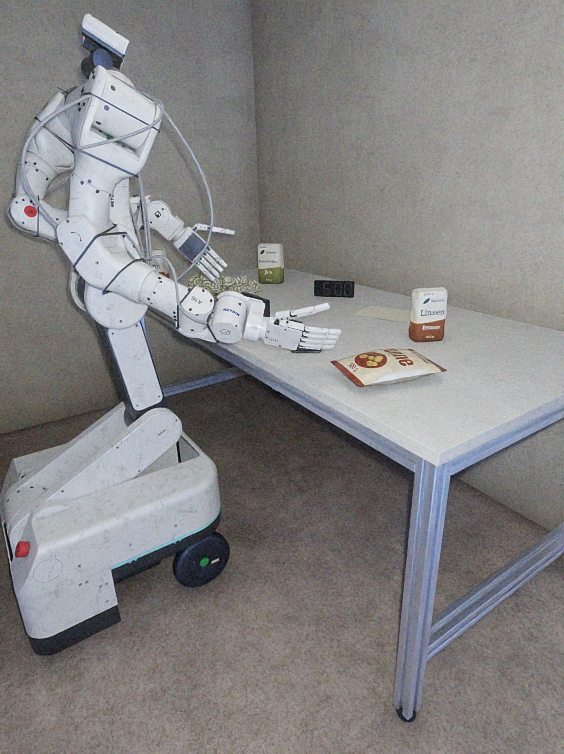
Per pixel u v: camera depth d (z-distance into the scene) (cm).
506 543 166.5
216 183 267.6
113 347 130.6
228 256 285.4
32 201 127.8
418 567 95.7
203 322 105.0
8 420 247.6
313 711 116.1
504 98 150.7
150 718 115.7
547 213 147.4
